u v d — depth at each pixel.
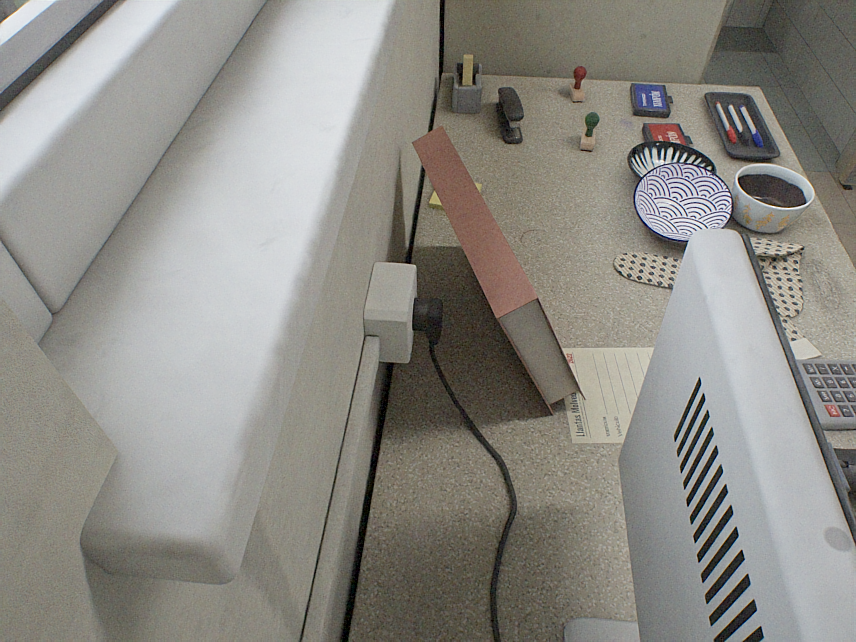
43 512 0.158
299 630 0.446
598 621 0.603
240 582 0.311
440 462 0.730
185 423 0.197
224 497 0.182
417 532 0.673
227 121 0.318
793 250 0.929
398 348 0.652
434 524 0.679
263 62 0.361
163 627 0.230
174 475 0.185
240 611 0.314
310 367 0.423
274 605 0.376
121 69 0.255
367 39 0.381
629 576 0.642
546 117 1.243
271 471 0.350
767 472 0.292
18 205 0.202
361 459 0.679
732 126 1.215
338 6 0.414
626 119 1.238
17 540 0.149
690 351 0.402
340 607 0.612
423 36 1.021
